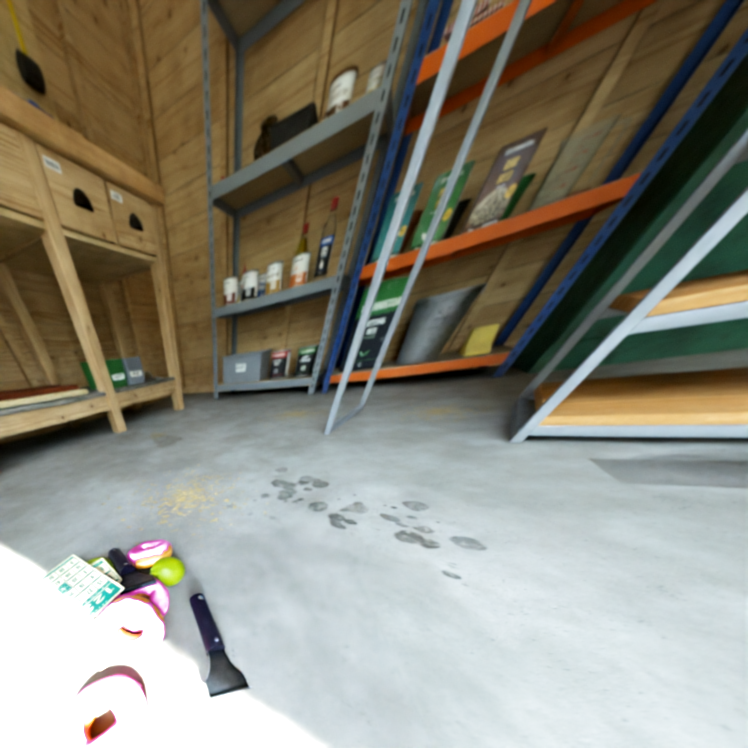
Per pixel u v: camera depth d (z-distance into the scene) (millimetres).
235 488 711
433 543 441
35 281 1420
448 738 239
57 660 340
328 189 1464
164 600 355
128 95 1595
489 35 926
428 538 452
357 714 257
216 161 1621
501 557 401
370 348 1500
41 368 1461
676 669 272
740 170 882
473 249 1330
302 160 1330
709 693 256
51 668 332
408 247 1438
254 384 1854
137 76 1579
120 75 1542
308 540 486
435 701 261
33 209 913
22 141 861
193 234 1863
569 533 426
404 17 970
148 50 1546
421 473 645
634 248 999
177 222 1875
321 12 1244
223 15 1252
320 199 1495
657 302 522
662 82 1036
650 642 292
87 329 1147
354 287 1337
